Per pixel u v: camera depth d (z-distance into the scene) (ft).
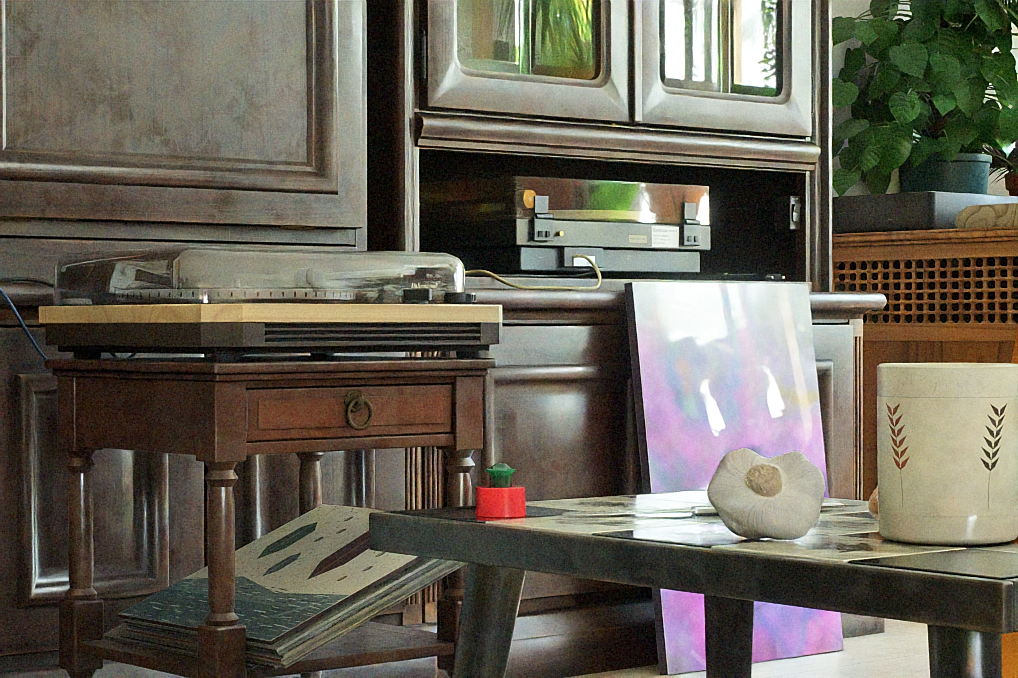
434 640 8.512
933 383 4.322
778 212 12.754
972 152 15.389
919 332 13.994
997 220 13.578
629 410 11.370
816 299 12.183
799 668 11.268
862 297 12.436
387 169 10.830
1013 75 14.182
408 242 10.758
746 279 12.728
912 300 14.047
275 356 9.101
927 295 13.973
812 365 11.995
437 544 4.980
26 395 9.119
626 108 11.712
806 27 12.619
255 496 9.846
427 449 10.564
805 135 12.621
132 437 8.188
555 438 11.031
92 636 8.551
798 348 11.940
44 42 9.428
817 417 11.969
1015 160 15.590
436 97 10.884
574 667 11.038
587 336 11.177
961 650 3.991
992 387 4.325
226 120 10.021
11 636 9.112
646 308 11.244
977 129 14.265
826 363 12.295
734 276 12.703
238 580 8.483
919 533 4.341
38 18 9.410
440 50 10.900
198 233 9.978
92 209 9.539
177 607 8.380
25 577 9.119
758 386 11.702
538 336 10.965
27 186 9.338
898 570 3.938
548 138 11.347
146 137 9.752
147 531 9.543
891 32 14.226
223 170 9.974
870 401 14.309
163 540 9.541
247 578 8.475
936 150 14.031
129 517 9.485
